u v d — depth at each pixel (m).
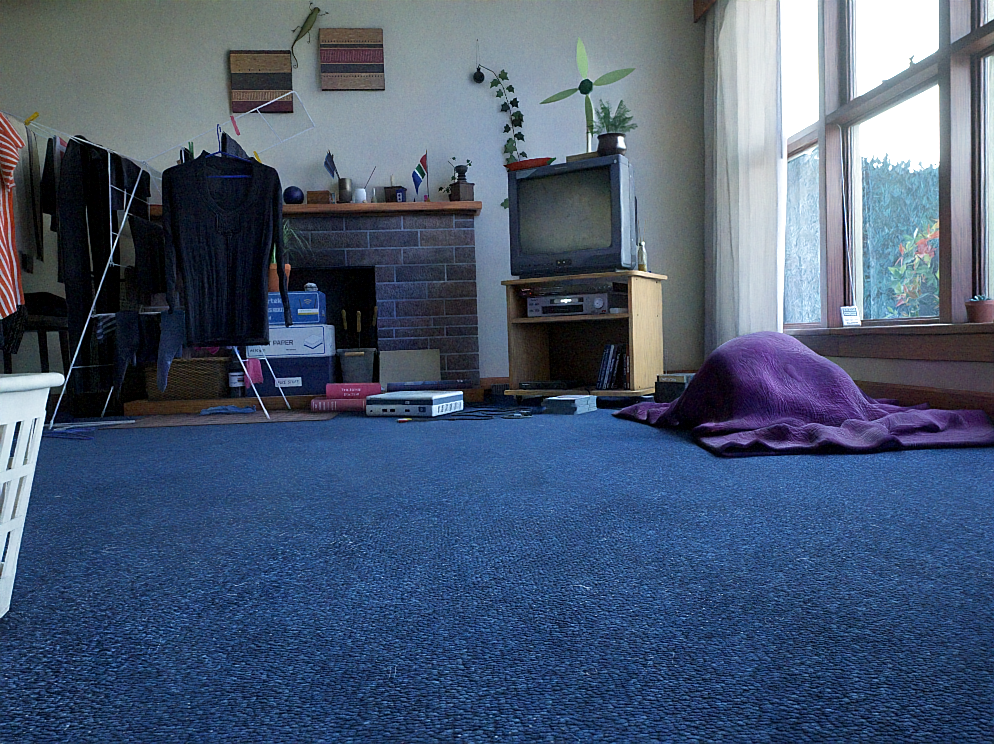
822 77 3.032
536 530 1.138
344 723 0.578
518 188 3.222
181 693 0.638
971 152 2.312
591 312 3.089
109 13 3.759
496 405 3.311
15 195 2.995
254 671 0.676
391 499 1.399
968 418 2.014
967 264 2.327
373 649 0.716
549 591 0.863
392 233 3.764
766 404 2.005
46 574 0.996
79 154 3.001
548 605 0.818
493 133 3.952
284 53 3.816
